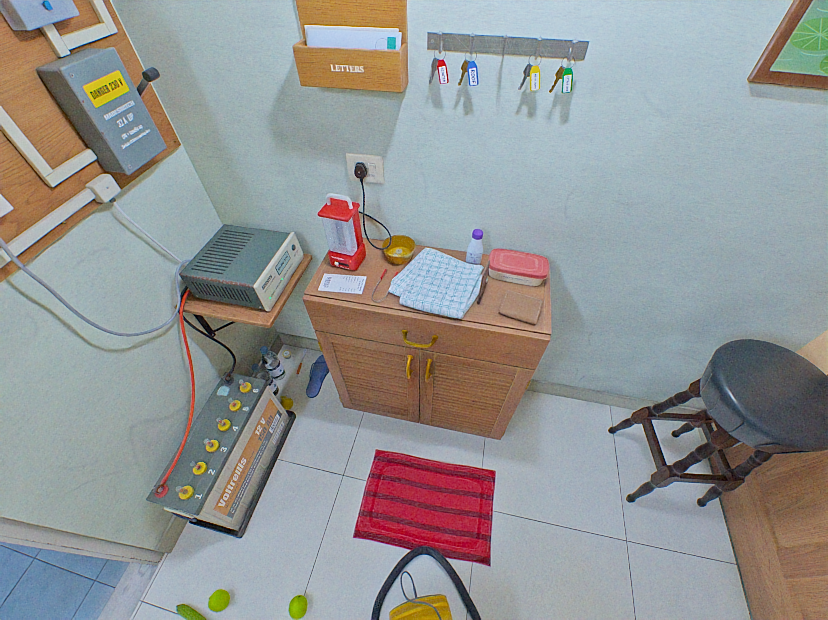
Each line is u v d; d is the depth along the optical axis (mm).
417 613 1050
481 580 1327
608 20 703
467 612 1267
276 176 1172
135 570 1339
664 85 763
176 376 1294
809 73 679
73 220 860
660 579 1318
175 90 1016
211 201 1320
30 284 806
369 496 1507
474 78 811
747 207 916
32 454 863
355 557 1377
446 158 1000
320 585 1321
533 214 1074
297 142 1062
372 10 770
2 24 667
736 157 835
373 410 1647
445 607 1057
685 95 767
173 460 1244
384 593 1279
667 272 1123
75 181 849
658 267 1117
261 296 1147
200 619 1230
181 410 1345
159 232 1127
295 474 1577
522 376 1158
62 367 904
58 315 876
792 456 1203
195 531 1434
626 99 799
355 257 1125
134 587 1305
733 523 1394
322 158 1085
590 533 1420
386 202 1157
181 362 1308
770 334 1219
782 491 1216
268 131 1054
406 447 1650
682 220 984
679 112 794
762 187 871
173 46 922
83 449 991
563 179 972
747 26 661
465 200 1089
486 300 1080
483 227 1149
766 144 800
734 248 1011
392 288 1088
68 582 1320
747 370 1030
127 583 1313
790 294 1082
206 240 1333
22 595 1291
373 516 1458
